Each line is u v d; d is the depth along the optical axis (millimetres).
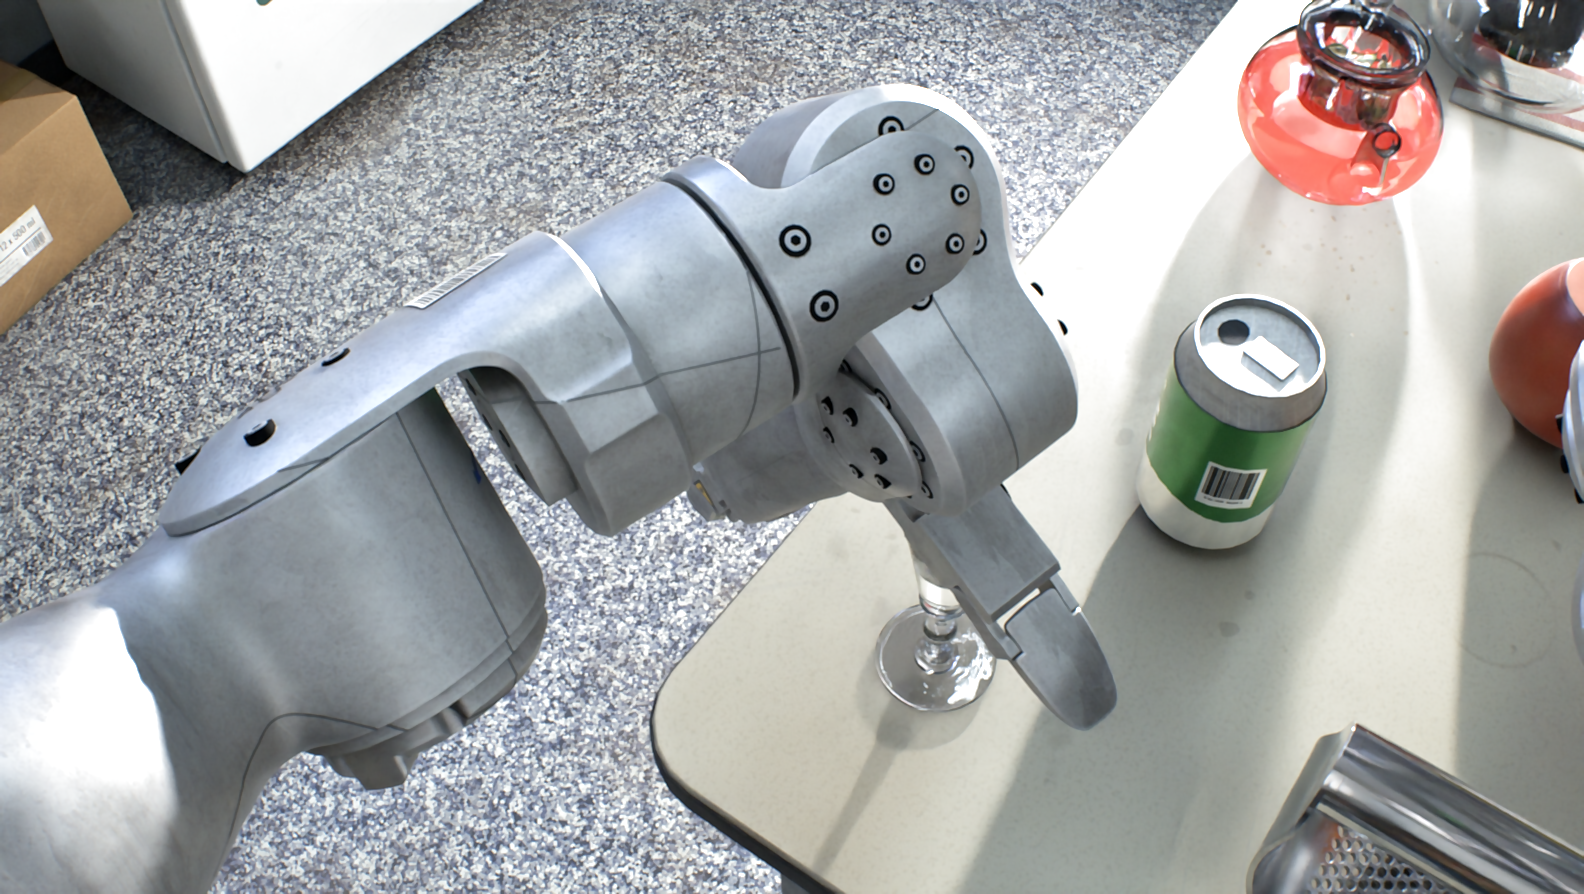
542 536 1493
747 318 268
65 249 1770
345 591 233
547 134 1927
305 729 239
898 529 605
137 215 1866
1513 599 567
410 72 2042
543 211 1824
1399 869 488
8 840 166
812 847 513
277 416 240
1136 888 497
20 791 171
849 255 273
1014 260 299
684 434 272
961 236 283
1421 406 638
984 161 290
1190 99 791
